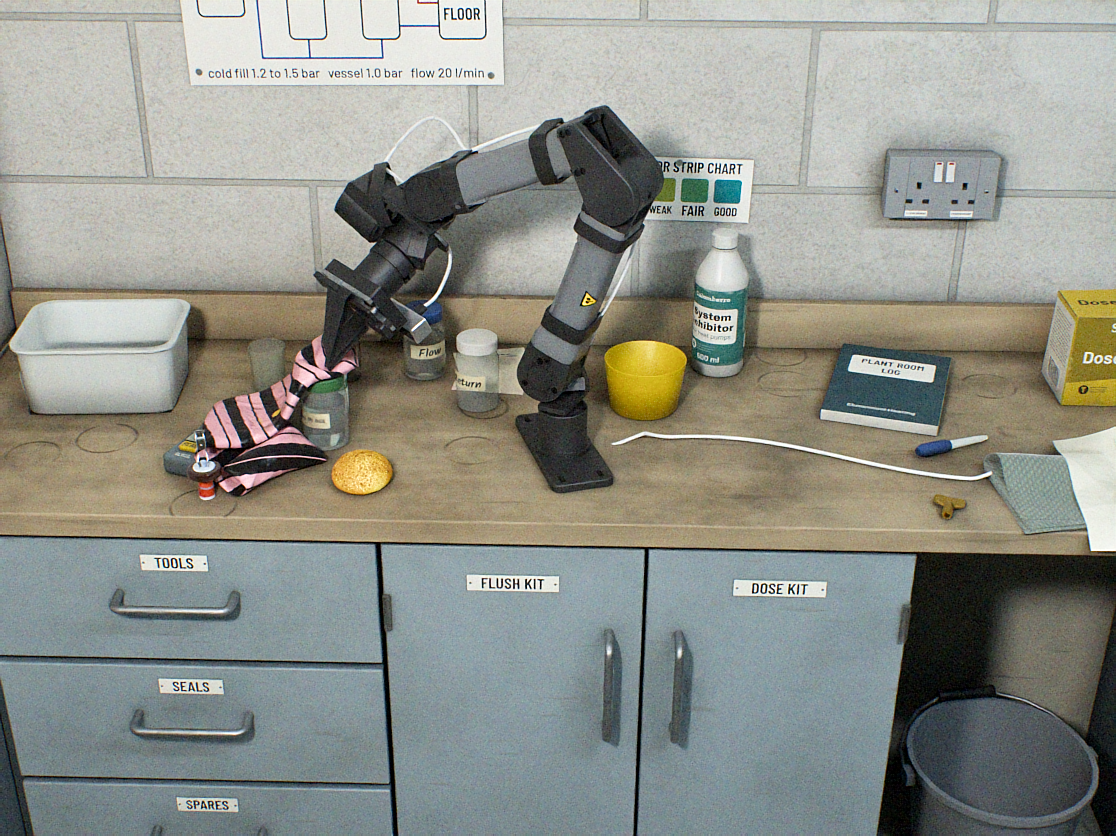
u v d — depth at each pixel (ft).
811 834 6.469
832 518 5.758
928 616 7.789
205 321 7.090
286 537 5.784
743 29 6.444
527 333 7.074
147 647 6.088
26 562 5.905
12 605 6.007
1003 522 5.739
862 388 6.602
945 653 7.898
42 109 6.695
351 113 6.665
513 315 7.031
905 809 8.013
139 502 5.838
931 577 7.673
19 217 6.946
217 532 5.782
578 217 5.574
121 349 6.281
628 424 6.412
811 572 5.826
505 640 6.022
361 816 6.491
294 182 6.835
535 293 7.056
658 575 5.852
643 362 6.636
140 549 5.861
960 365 6.925
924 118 6.607
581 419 6.044
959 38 6.437
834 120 6.623
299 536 5.781
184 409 6.513
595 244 5.568
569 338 5.812
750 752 6.262
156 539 5.848
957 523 5.731
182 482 5.972
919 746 7.432
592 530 5.731
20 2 6.473
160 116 6.695
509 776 6.360
